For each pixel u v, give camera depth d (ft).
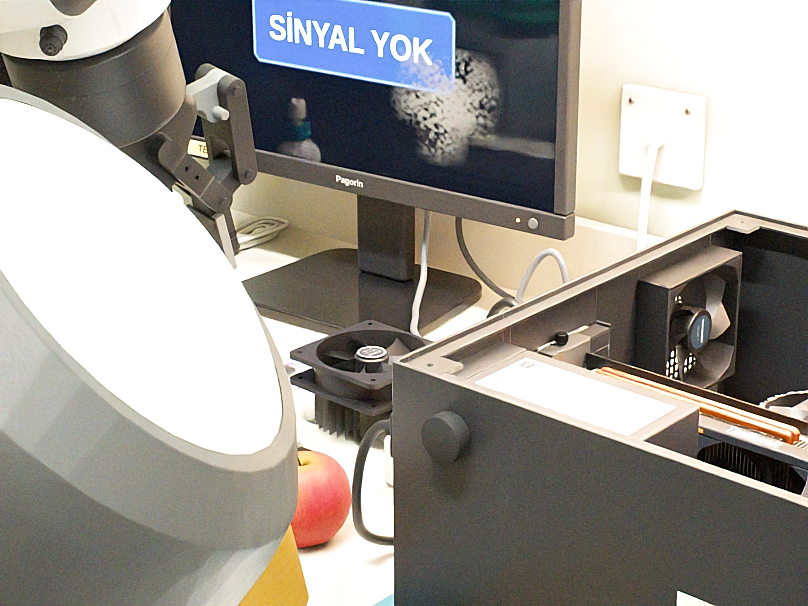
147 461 0.755
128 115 2.469
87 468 0.735
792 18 4.485
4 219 0.765
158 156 2.615
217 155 2.827
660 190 4.897
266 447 0.845
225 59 5.186
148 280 0.796
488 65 4.621
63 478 0.727
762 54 4.570
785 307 3.999
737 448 3.291
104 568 0.748
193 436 0.786
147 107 2.482
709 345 3.993
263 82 5.121
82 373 0.744
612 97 4.920
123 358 0.765
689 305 3.879
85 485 0.733
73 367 0.741
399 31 4.767
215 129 2.775
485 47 4.611
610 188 5.009
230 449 0.810
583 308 3.623
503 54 4.583
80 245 0.779
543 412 2.971
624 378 3.471
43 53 2.322
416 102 4.793
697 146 4.733
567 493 2.978
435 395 3.132
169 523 0.762
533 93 4.561
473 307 5.120
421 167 4.855
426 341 4.345
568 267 5.090
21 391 0.725
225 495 0.794
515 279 5.236
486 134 4.689
